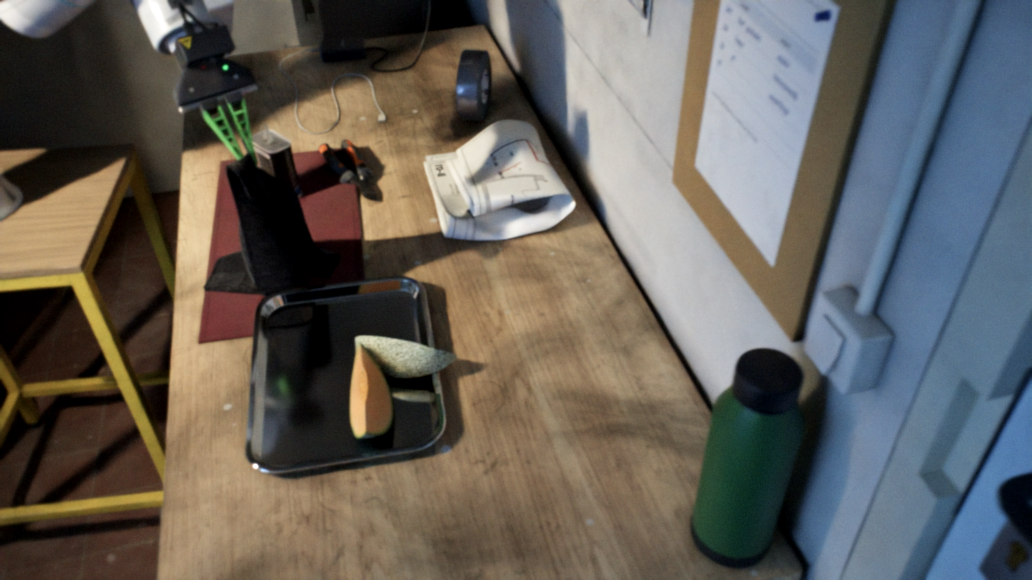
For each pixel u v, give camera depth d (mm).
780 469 859
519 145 1529
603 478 1063
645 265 1326
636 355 1227
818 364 789
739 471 863
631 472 1070
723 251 1045
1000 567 699
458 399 1167
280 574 970
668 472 1069
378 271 1381
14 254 1434
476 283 1354
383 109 1790
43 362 2313
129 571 1831
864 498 840
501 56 1973
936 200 663
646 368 1207
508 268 1382
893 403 765
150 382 2086
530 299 1323
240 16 2635
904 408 751
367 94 1841
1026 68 561
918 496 755
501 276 1367
